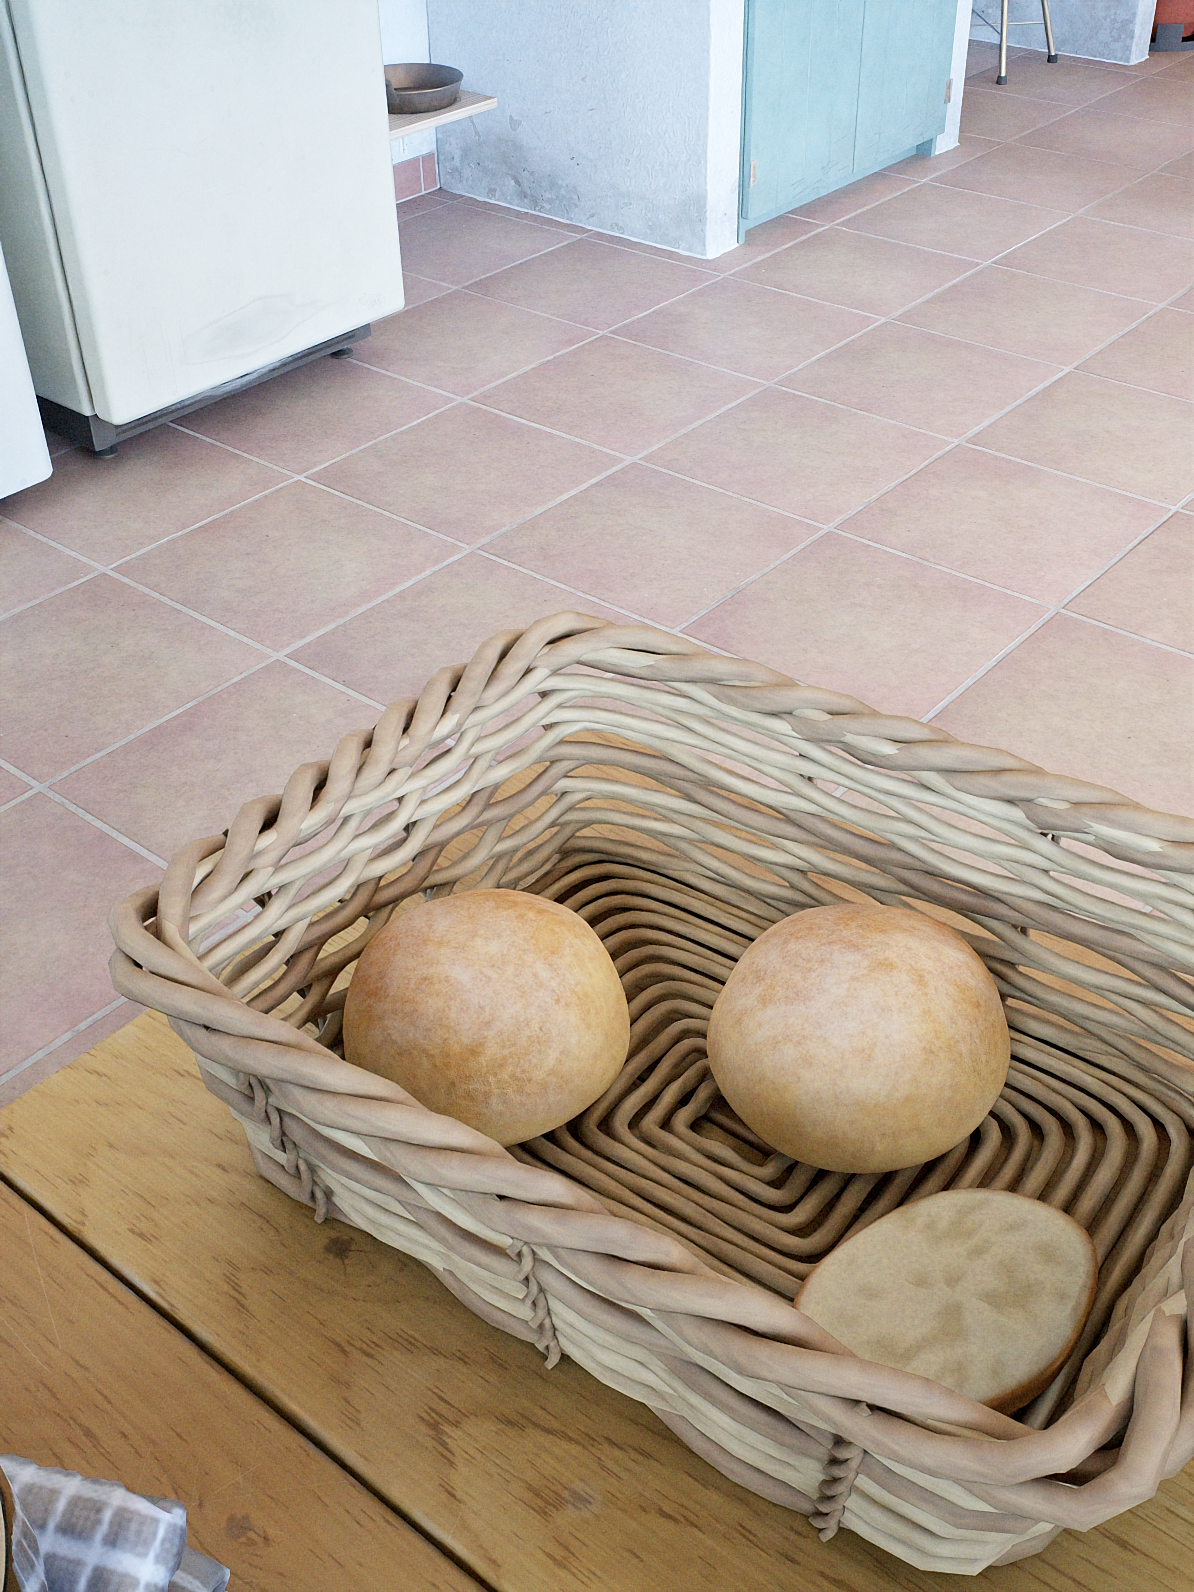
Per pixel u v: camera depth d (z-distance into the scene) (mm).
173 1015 451
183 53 2348
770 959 504
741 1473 428
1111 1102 524
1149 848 501
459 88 3339
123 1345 466
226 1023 441
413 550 2394
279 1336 468
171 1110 535
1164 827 500
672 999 572
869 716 547
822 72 3341
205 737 2033
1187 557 2348
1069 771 1954
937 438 2660
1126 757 1974
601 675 2130
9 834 1887
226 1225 499
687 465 2597
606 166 3367
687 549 2386
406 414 2759
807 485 2538
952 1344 437
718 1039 509
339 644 2197
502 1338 466
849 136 3499
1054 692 2085
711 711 583
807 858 577
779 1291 478
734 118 3213
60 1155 521
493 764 1982
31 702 2098
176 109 2373
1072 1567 412
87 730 2048
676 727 593
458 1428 445
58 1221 503
